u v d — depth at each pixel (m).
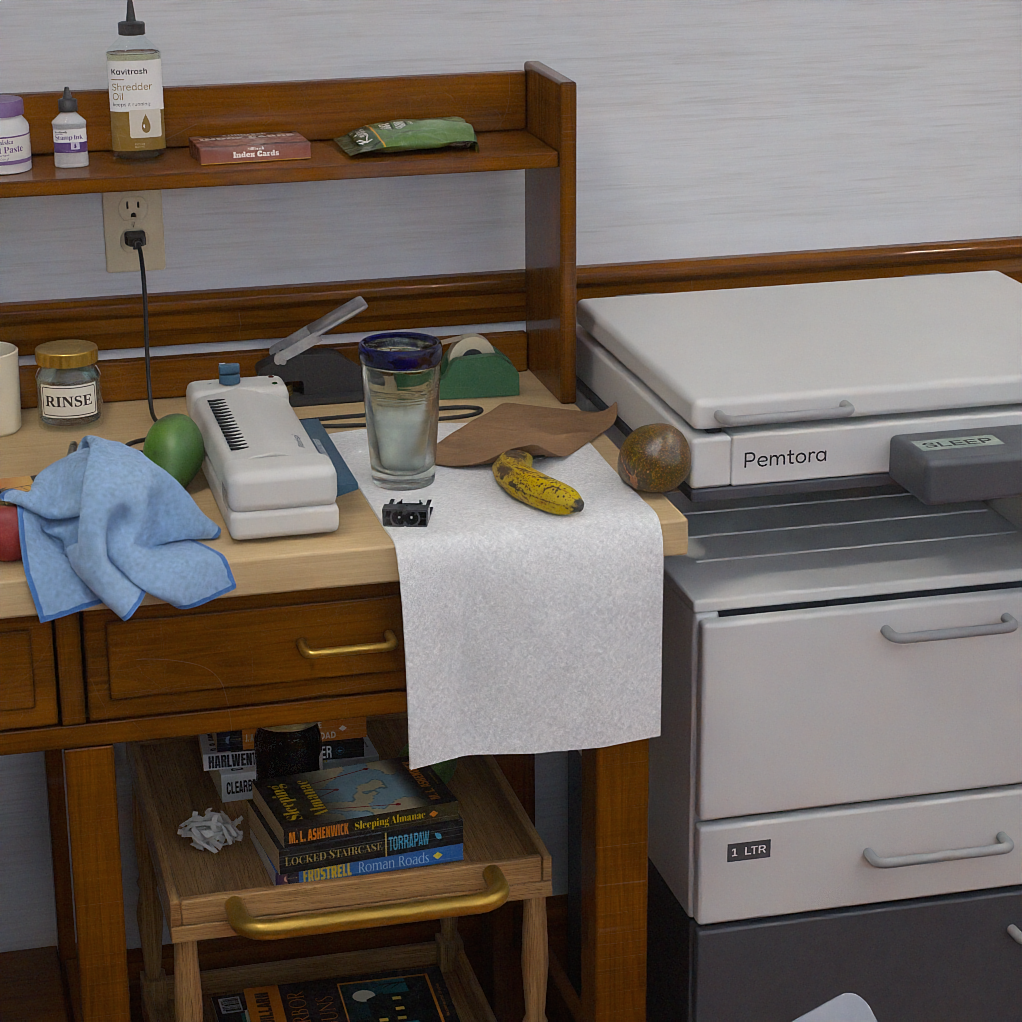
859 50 3.084
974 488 2.580
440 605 2.471
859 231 3.160
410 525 2.501
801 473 2.643
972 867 2.804
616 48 3.008
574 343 2.903
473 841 2.797
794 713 2.687
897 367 2.707
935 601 2.689
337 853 2.693
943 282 3.076
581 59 3.002
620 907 2.690
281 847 2.675
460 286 3.029
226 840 2.806
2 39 2.831
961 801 2.774
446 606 2.475
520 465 2.572
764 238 3.131
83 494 2.381
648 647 2.543
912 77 3.112
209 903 2.613
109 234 2.924
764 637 2.649
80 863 2.531
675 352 2.775
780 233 3.135
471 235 3.037
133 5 2.854
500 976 3.249
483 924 3.272
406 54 2.948
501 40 2.971
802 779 2.715
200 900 2.610
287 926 2.563
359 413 2.880
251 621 2.488
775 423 2.655
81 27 2.848
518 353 3.052
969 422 2.673
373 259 3.017
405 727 3.100
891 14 3.080
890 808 2.754
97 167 2.765
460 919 3.321
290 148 2.793
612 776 2.637
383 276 3.026
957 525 2.868
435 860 2.743
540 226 2.944
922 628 2.692
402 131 2.830
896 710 2.716
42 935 3.189
